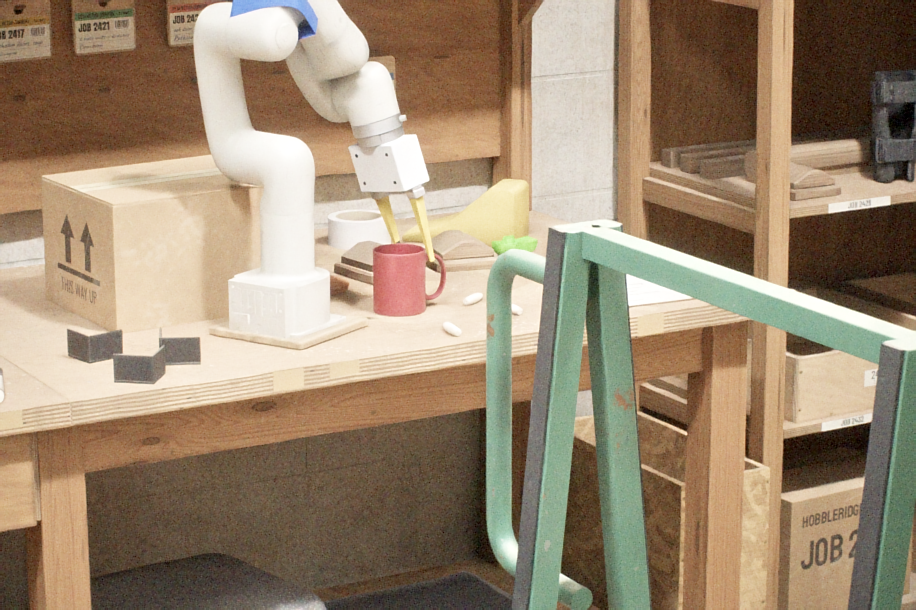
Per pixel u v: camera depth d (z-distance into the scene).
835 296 5.114
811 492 4.760
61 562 3.669
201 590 4.170
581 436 4.775
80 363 3.769
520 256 2.605
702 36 4.965
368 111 3.970
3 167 4.286
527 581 2.542
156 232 3.932
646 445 4.899
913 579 4.989
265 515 4.720
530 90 4.718
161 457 3.743
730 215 4.670
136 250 3.920
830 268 5.231
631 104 4.861
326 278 3.907
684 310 4.067
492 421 2.685
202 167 4.152
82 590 3.694
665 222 5.006
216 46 3.842
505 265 2.624
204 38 3.850
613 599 2.618
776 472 4.644
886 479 2.076
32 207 4.326
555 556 2.547
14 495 3.592
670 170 4.878
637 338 4.119
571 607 2.590
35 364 3.764
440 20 4.643
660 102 4.946
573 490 4.802
